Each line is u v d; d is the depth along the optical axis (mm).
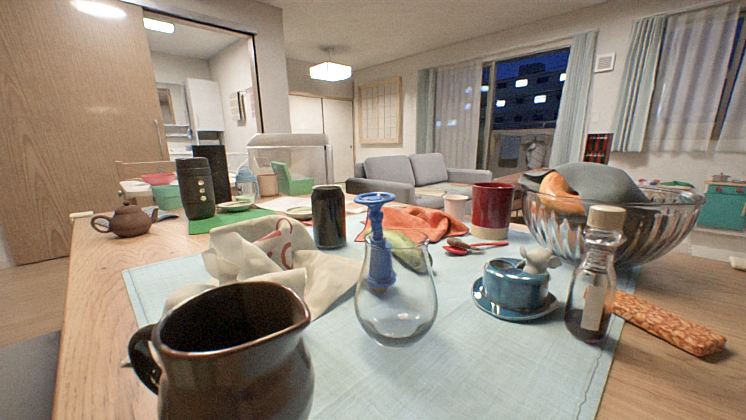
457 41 4516
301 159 2235
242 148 4613
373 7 3333
